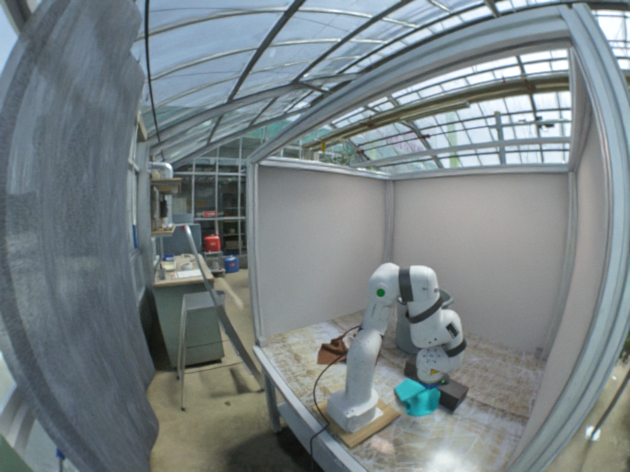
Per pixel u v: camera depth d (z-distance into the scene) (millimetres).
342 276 1335
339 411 537
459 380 691
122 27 364
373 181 1404
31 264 172
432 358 468
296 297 1177
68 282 363
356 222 1355
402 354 930
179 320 1591
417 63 255
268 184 1037
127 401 499
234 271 5080
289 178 1093
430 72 264
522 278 810
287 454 950
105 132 504
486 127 3793
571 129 307
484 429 427
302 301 1199
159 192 2009
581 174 415
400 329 955
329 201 1235
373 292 502
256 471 797
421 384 591
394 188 1456
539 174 709
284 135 626
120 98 686
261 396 1460
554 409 121
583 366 104
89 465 119
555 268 669
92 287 472
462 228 1082
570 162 463
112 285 758
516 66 2309
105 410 345
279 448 991
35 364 123
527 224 785
